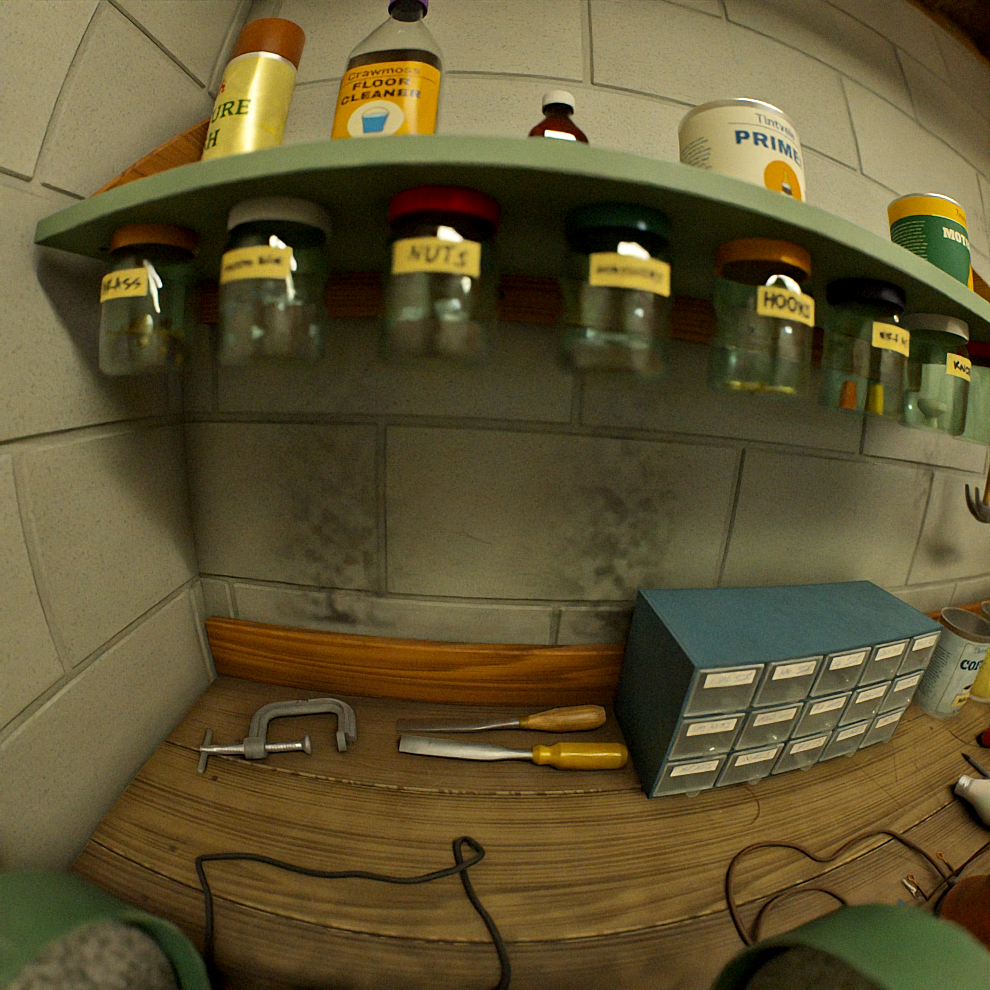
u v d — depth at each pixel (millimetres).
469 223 258
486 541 471
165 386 395
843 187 371
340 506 460
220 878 224
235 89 214
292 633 473
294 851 271
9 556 199
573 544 473
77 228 177
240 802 308
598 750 392
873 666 351
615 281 216
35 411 222
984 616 384
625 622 496
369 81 236
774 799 323
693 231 230
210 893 204
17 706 182
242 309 224
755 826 296
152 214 193
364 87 237
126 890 174
